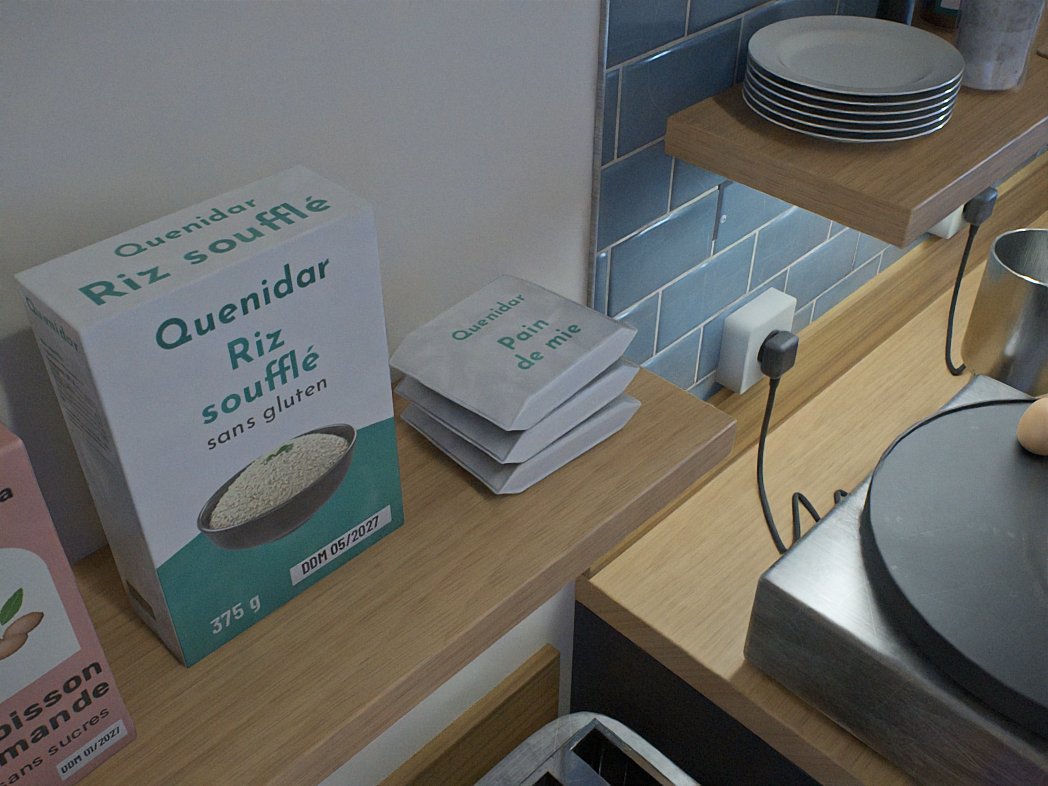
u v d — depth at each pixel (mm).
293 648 567
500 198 745
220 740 523
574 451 676
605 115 781
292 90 579
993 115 841
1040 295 1094
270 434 522
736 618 1047
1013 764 802
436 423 682
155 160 539
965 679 815
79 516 604
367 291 526
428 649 566
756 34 837
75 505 599
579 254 846
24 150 489
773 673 965
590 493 660
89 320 425
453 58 654
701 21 815
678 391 740
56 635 455
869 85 784
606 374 667
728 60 866
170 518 499
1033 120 833
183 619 536
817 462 1227
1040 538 908
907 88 755
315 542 584
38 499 418
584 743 957
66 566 443
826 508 1168
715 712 1026
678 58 815
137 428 461
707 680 1011
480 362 629
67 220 519
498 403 610
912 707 853
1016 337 1133
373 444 583
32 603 438
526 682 1085
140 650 566
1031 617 841
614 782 979
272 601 580
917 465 980
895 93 742
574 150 782
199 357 468
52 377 482
